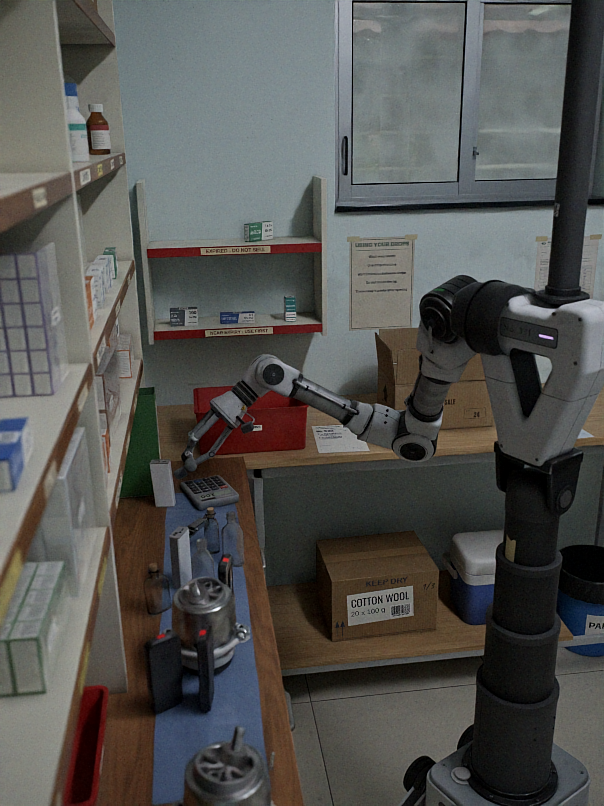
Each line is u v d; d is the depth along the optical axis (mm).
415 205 2445
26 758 704
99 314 1308
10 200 628
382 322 2576
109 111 1738
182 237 2400
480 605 2513
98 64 1705
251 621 1379
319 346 2573
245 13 2225
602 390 2619
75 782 1040
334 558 2521
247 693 1202
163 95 2265
